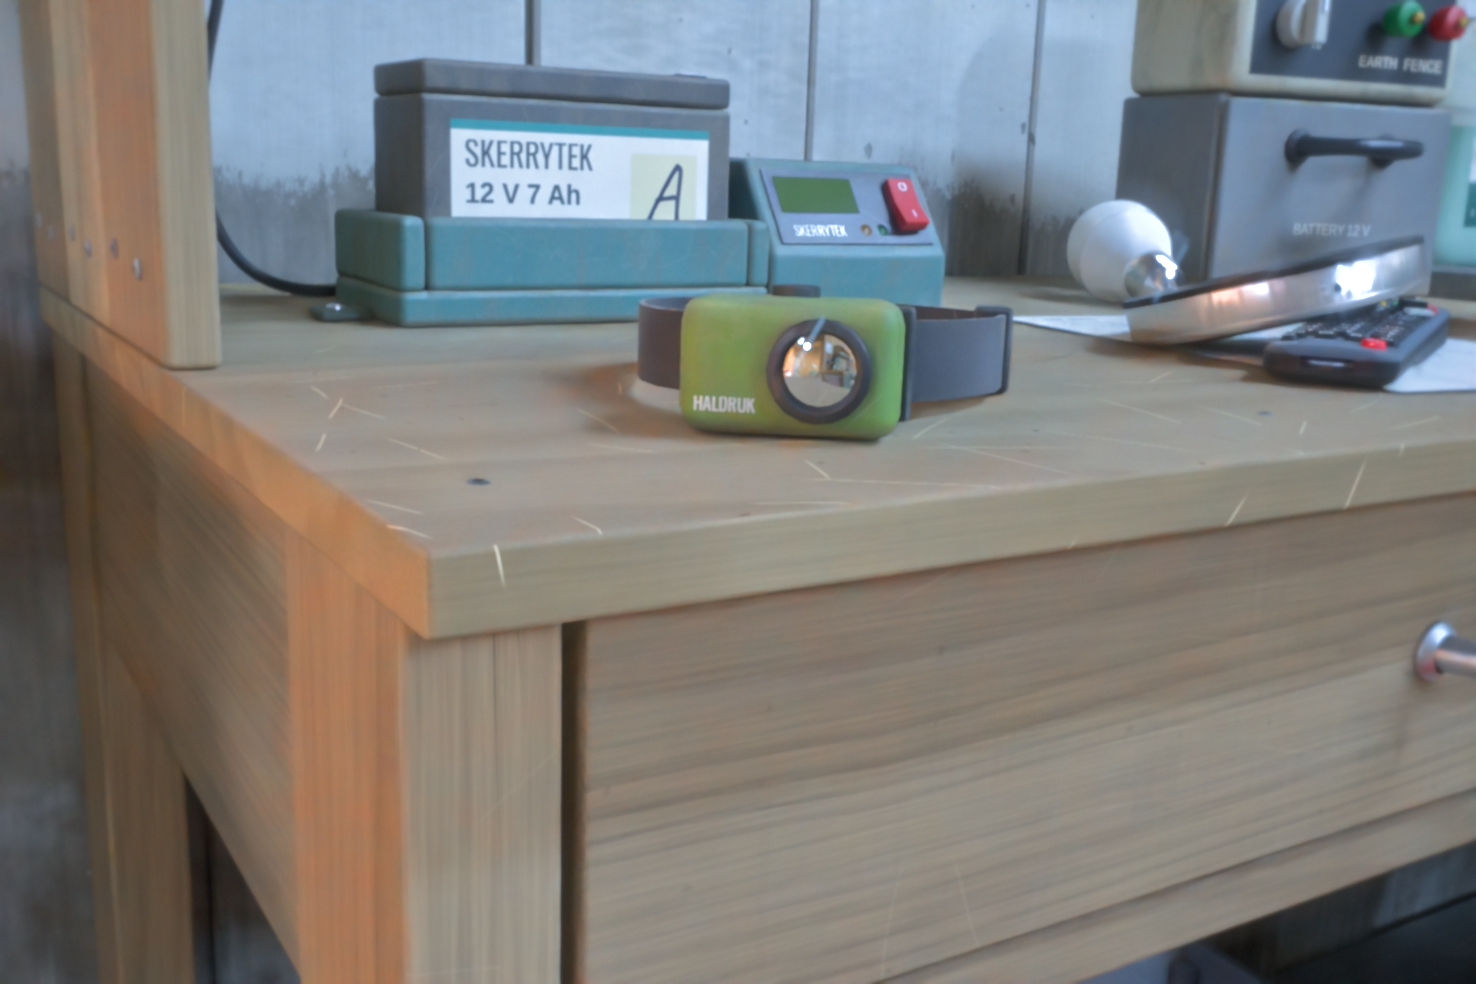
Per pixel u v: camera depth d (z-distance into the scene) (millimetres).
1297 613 446
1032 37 1044
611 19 872
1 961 798
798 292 375
